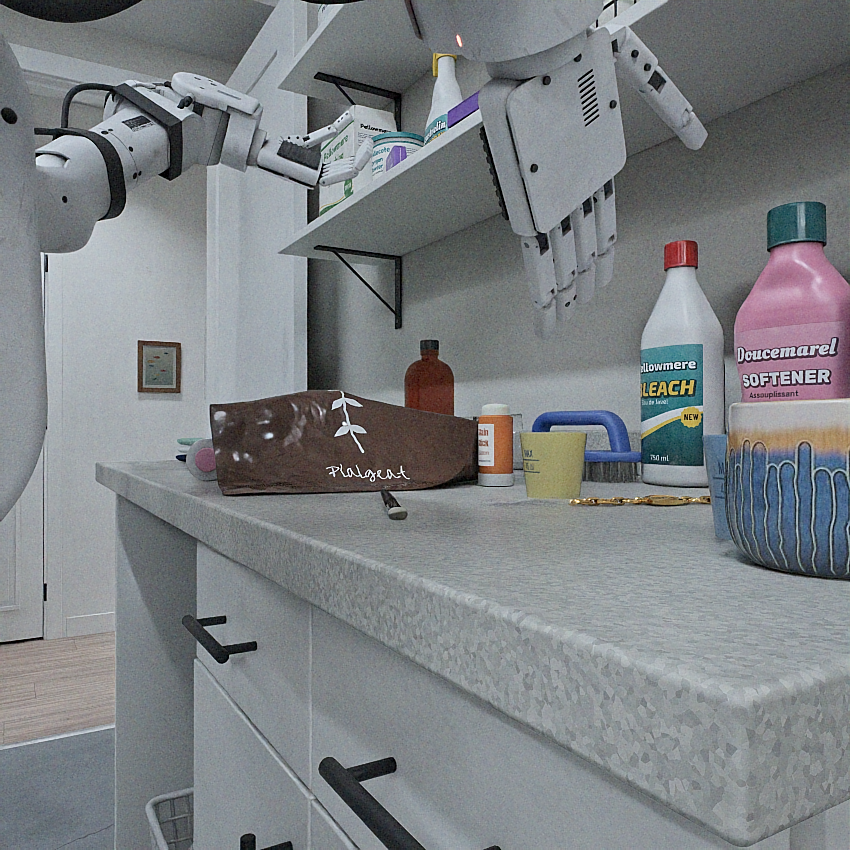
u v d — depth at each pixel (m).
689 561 0.337
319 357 1.938
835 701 0.187
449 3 0.343
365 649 0.419
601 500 0.573
